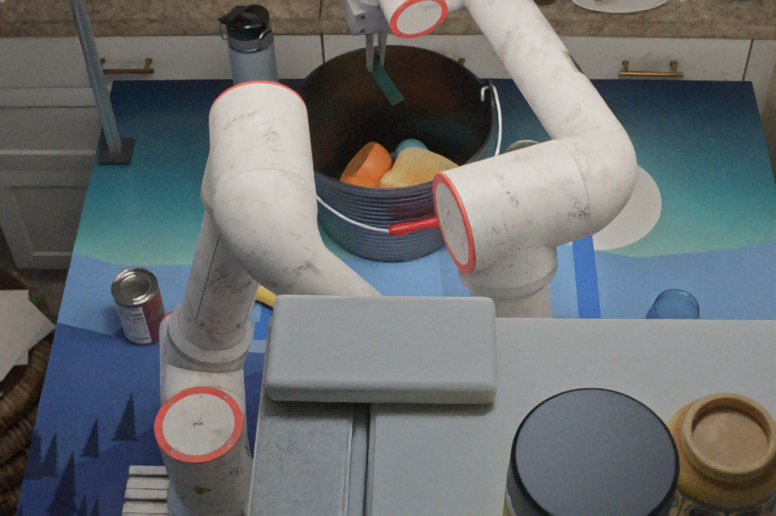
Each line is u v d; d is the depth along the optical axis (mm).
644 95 2399
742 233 2184
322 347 927
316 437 912
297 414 925
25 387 2515
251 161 1406
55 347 2066
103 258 2180
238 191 1389
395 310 946
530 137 2336
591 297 2105
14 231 3004
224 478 1682
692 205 2226
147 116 2393
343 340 930
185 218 2232
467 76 2132
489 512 867
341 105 2207
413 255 2145
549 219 1391
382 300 952
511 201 1377
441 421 914
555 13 2454
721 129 2340
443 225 1460
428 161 2181
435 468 890
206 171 1501
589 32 2463
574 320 966
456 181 1385
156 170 2305
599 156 1410
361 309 947
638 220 2207
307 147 1468
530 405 920
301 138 1462
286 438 912
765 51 2488
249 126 1439
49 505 1885
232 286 1606
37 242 3047
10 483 2628
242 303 1644
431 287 2126
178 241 2200
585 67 2544
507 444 901
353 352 923
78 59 2568
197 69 2583
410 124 2264
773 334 954
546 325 964
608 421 749
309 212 1407
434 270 2148
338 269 1444
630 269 2140
